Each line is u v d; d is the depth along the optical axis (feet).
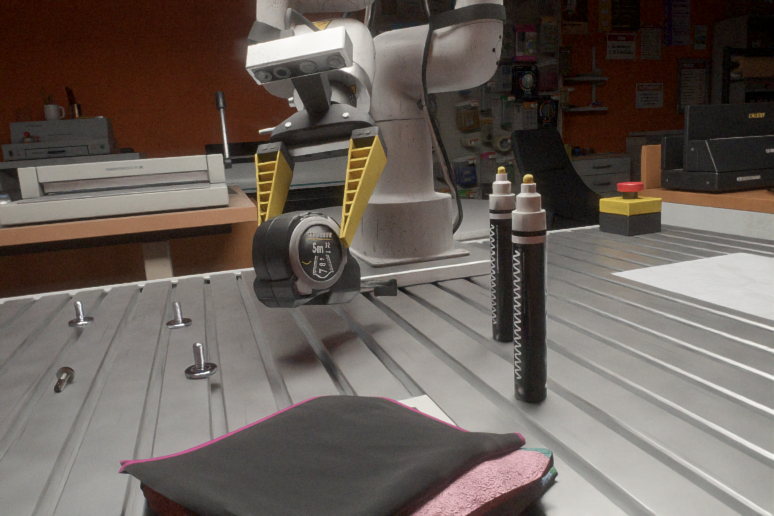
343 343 1.543
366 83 1.767
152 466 0.773
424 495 0.689
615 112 15.568
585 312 1.676
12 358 1.607
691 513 0.767
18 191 5.081
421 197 2.268
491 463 0.780
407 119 2.228
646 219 2.859
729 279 1.925
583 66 15.030
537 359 1.110
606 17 14.984
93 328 1.823
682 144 4.445
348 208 1.487
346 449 0.820
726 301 1.686
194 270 5.729
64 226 3.864
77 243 4.085
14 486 0.933
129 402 1.244
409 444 0.820
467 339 1.514
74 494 0.903
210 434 1.082
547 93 13.285
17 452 1.046
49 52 11.335
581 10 14.729
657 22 15.492
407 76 2.155
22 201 3.872
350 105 1.729
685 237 2.718
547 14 12.563
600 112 15.424
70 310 2.068
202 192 4.178
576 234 2.983
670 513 0.771
